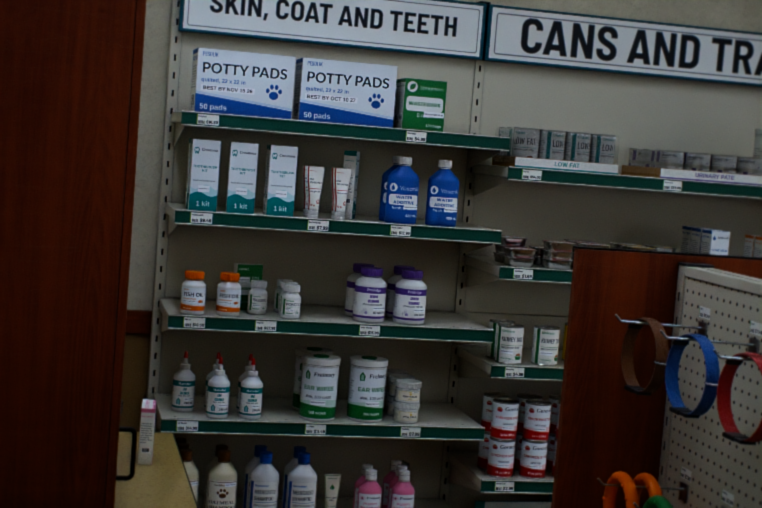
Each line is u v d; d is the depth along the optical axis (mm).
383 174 3769
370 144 3994
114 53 2478
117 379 2539
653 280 2691
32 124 2457
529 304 4160
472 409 4150
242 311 3746
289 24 3870
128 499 2648
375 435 3721
